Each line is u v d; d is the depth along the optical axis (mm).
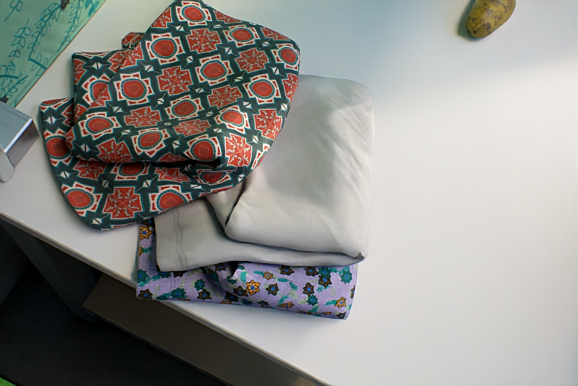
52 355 1124
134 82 550
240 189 518
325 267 504
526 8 724
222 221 483
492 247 584
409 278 552
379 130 608
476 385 526
